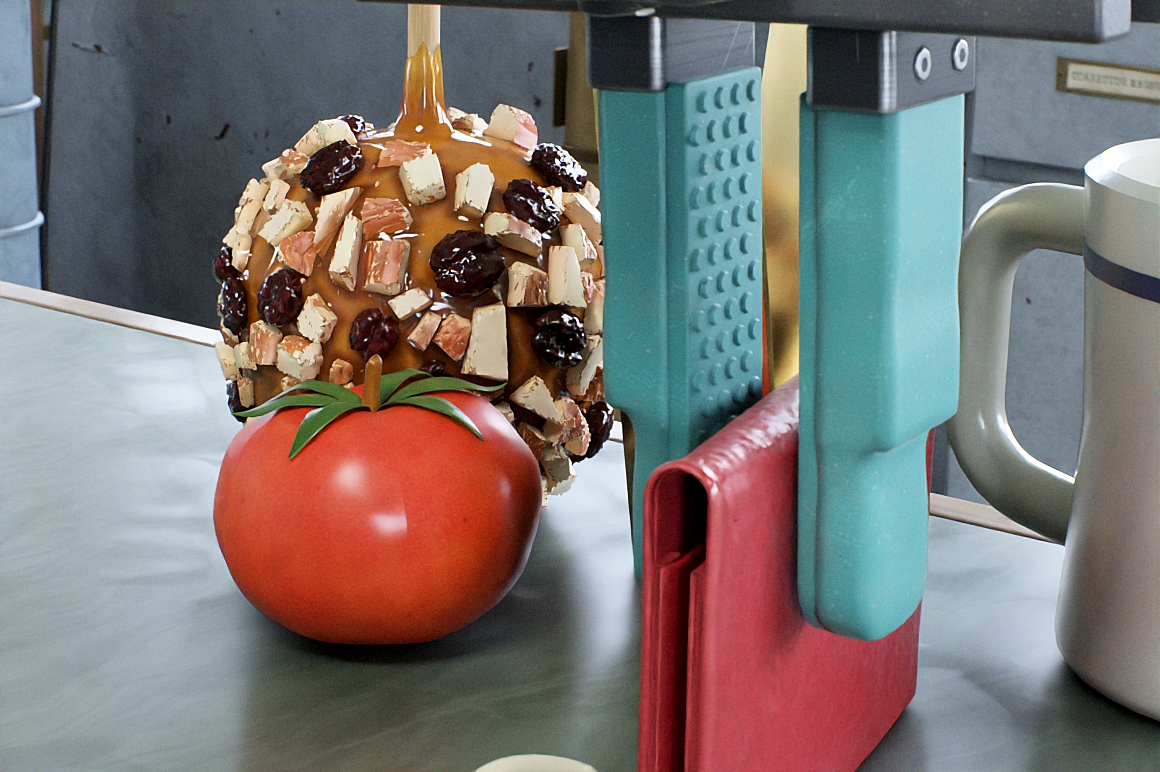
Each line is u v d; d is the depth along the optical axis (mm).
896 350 295
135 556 449
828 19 273
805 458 305
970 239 429
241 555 397
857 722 356
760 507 297
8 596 426
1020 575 452
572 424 456
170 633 411
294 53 3299
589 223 459
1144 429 373
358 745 368
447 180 447
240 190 3418
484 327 437
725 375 321
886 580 308
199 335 619
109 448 517
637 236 311
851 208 291
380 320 435
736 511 289
